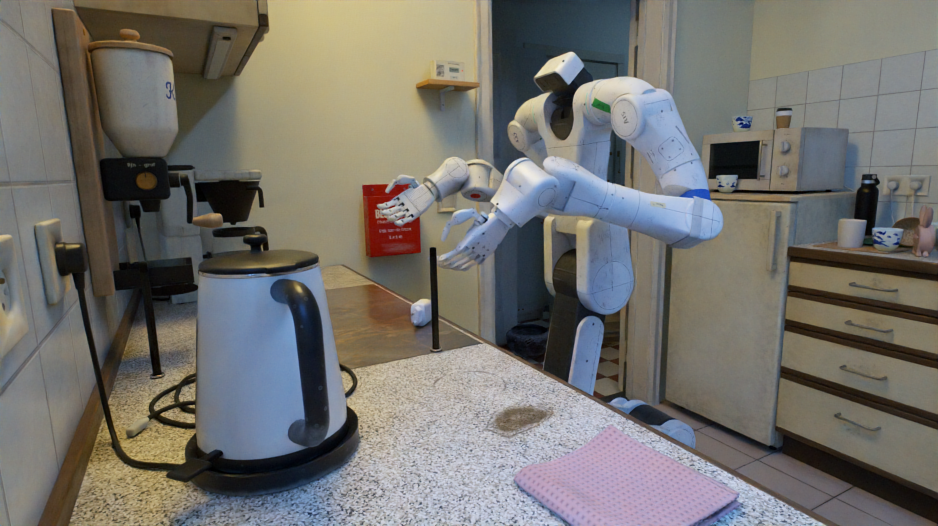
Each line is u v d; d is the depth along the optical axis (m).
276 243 1.719
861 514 1.841
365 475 0.538
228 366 0.504
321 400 0.470
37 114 0.580
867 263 1.811
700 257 2.398
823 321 1.977
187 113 1.546
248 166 1.645
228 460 0.512
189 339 1.001
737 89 2.703
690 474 0.504
